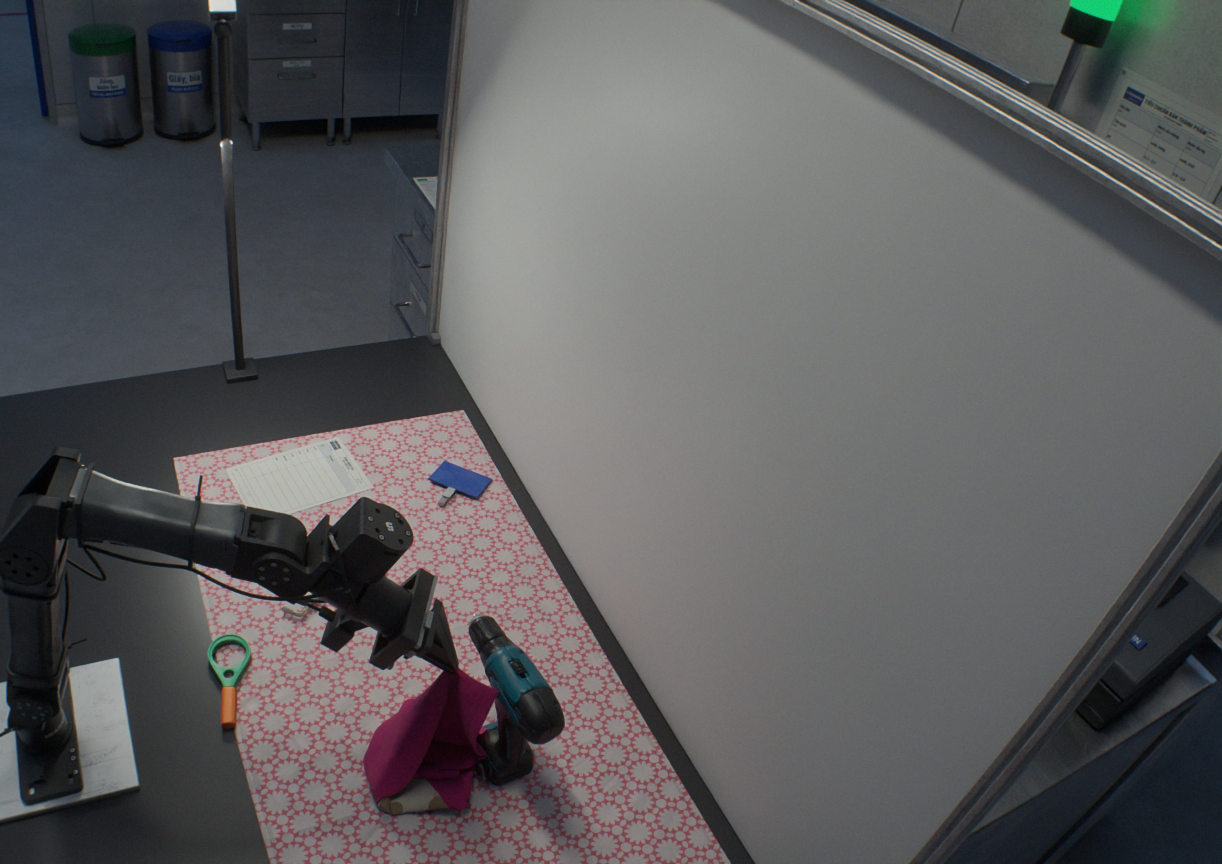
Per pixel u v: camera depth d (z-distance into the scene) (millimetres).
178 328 3050
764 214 930
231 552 899
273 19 3831
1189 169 1260
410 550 1474
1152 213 548
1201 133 1232
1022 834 1342
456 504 1573
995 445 722
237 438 1599
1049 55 1432
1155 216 546
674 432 1159
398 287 2469
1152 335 583
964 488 758
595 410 1343
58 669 991
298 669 1262
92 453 1502
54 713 1018
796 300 911
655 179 1098
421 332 2350
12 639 934
